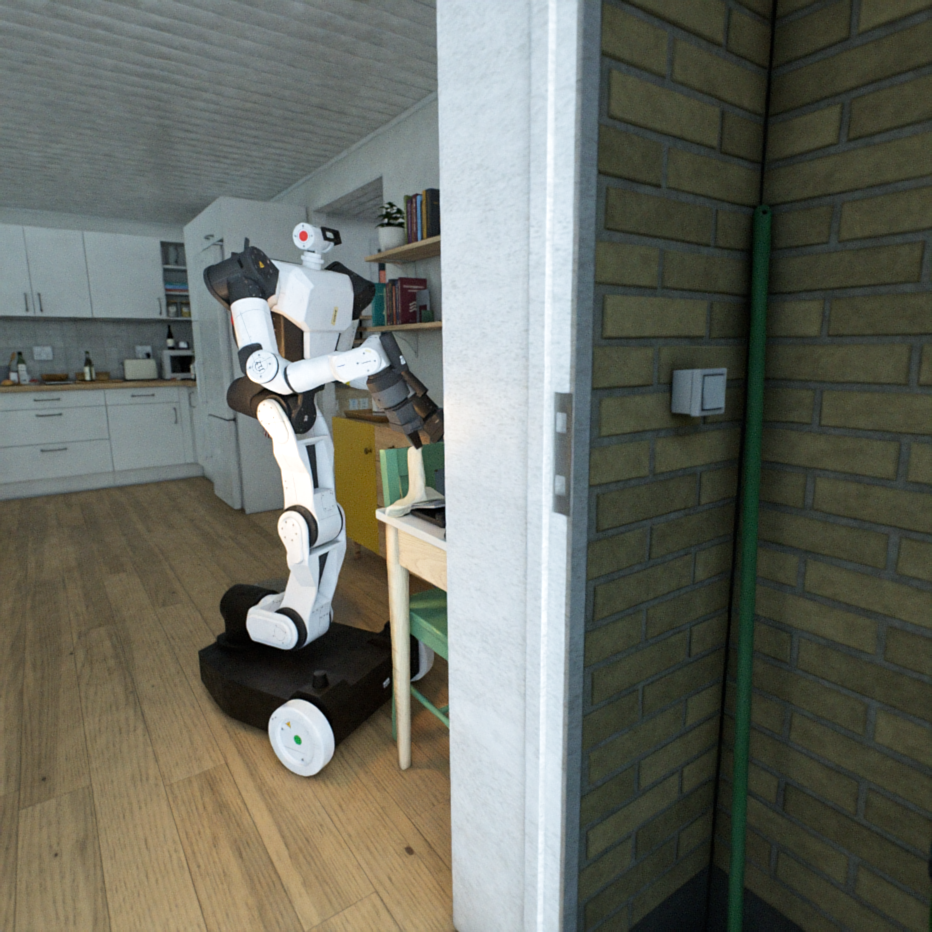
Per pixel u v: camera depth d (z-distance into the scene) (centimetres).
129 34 228.4
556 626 84.9
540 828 92.0
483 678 101.8
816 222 88.3
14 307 478.7
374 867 135.4
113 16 216.0
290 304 159.1
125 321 553.7
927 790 84.9
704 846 114.4
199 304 442.7
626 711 93.3
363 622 257.5
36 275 483.9
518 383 85.6
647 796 100.3
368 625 254.6
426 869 134.7
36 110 298.7
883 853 90.6
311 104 294.8
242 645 198.9
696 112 82.8
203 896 128.5
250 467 427.6
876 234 82.2
